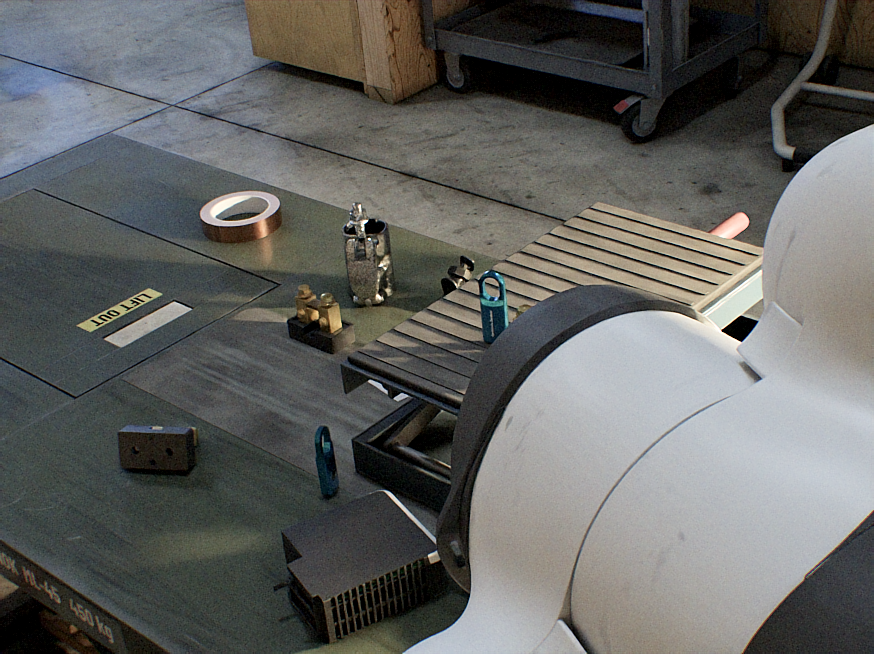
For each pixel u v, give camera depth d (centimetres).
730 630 37.3
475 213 317.9
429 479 135.6
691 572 38.5
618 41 364.1
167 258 188.9
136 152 221.2
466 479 47.9
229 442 150.4
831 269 40.6
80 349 170.3
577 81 380.3
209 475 145.7
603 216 157.2
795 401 40.9
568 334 46.7
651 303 47.7
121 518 140.8
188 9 467.5
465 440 48.1
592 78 342.7
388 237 171.6
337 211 196.2
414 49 376.4
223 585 130.6
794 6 373.1
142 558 135.1
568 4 387.9
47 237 197.9
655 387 43.0
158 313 292.2
